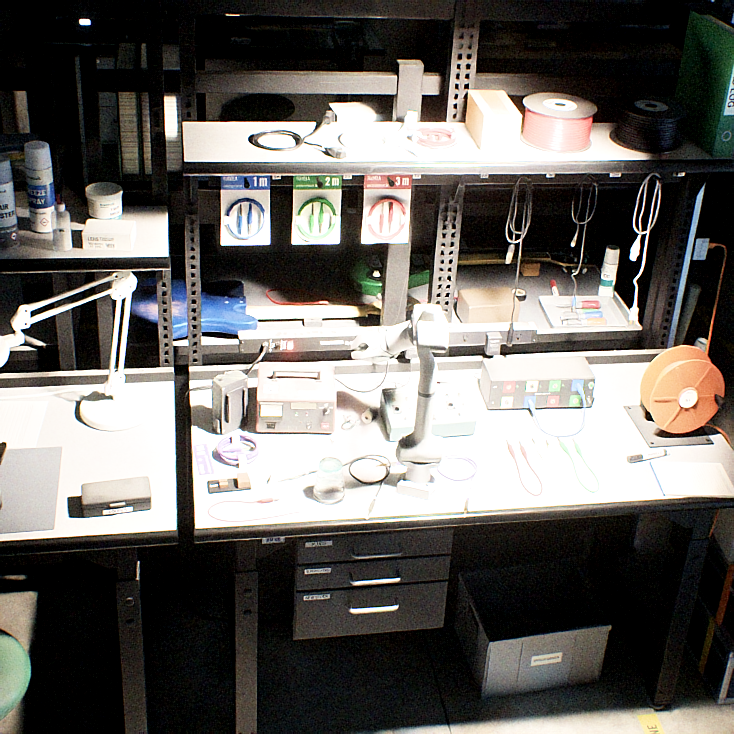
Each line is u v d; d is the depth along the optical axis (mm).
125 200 6354
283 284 3793
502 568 3505
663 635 3235
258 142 2789
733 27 2889
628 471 2986
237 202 2988
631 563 3917
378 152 2800
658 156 2903
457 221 3179
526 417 3182
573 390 3198
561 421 3175
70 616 3532
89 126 2942
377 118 3224
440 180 3098
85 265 2691
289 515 2739
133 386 3194
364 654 3468
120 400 3064
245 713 3049
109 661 3381
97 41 5688
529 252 3999
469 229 6298
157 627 3513
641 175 3200
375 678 3386
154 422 3046
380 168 2740
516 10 2934
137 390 3130
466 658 3475
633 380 3395
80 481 2804
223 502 2767
